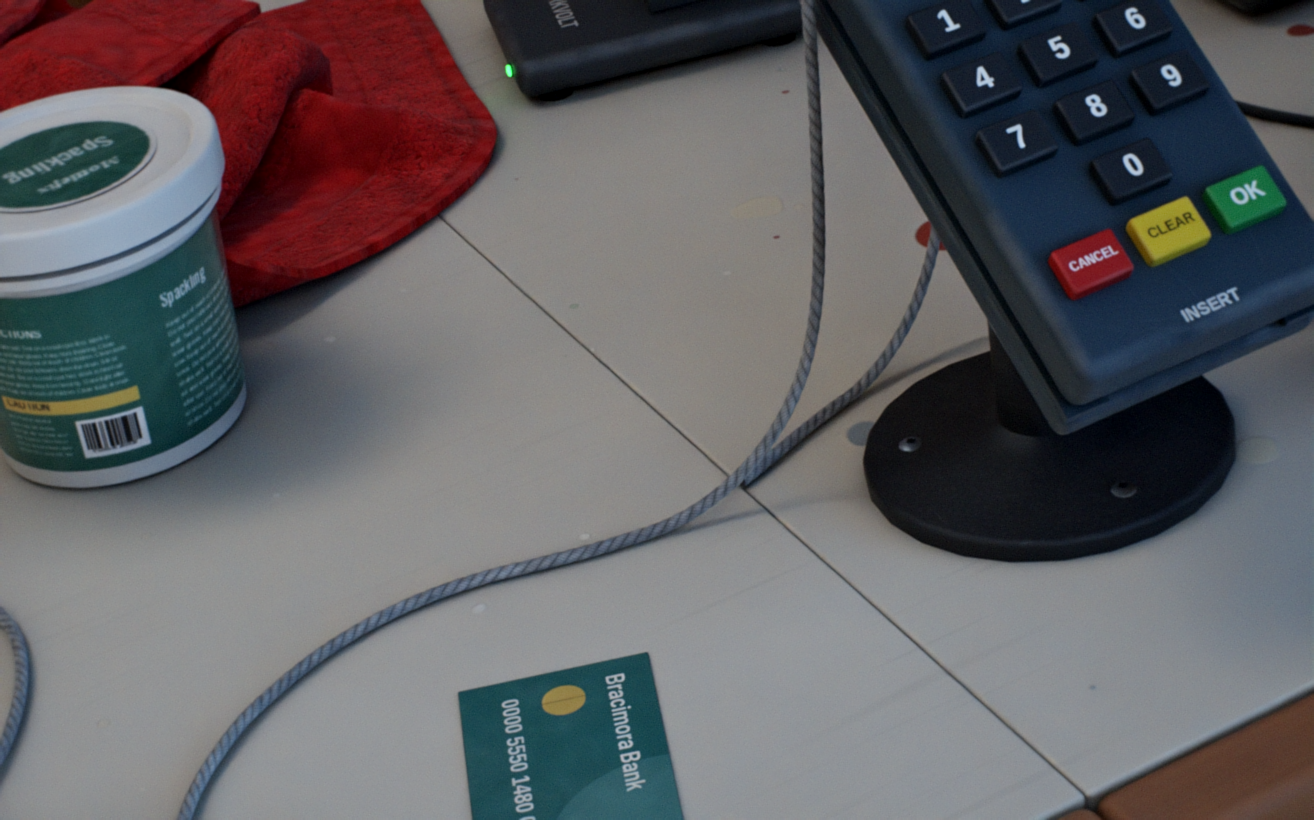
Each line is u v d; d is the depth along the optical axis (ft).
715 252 3.367
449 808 2.580
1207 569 2.699
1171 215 2.561
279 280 3.391
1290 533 2.725
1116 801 2.446
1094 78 2.635
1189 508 2.770
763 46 3.821
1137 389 2.577
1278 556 2.698
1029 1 2.648
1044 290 2.525
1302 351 2.988
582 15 3.844
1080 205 2.569
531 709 2.679
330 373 3.273
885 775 2.522
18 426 3.123
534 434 3.092
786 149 3.559
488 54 3.940
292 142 3.643
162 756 2.714
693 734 2.614
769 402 3.070
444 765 2.634
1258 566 2.690
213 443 3.183
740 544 2.856
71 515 3.104
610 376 3.168
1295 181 3.289
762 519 2.887
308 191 3.636
